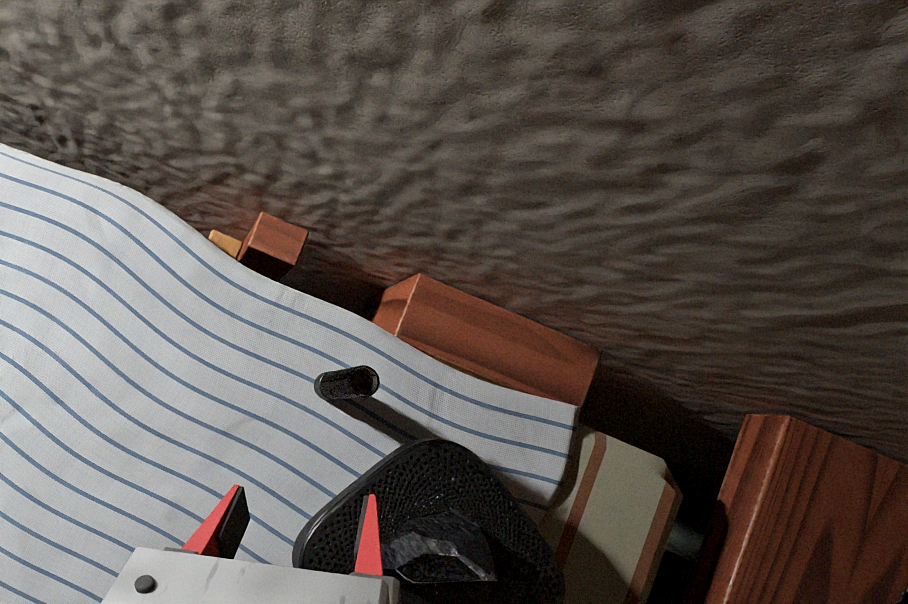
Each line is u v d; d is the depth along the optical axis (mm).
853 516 370
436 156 270
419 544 285
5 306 356
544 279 341
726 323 306
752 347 319
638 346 376
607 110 204
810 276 244
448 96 229
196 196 440
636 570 354
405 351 359
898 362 277
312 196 361
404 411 357
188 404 354
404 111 249
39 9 287
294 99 272
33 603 344
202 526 221
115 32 279
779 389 354
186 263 358
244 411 355
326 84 253
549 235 295
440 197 302
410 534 292
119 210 361
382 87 240
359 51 226
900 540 369
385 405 356
